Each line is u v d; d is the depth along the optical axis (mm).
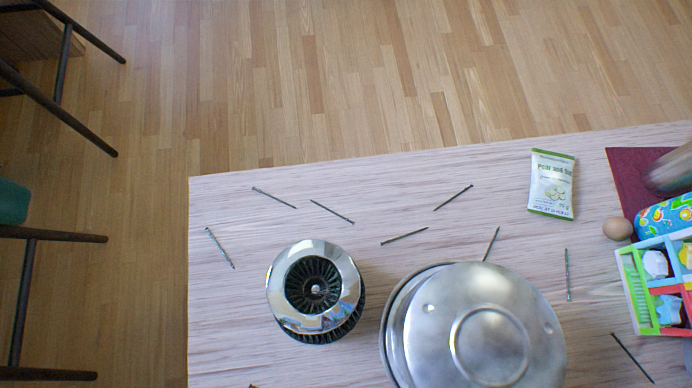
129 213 1220
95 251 1176
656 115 1363
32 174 1265
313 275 523
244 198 675
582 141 720
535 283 626
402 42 1469
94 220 1211
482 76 1416
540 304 464
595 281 628
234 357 584
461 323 446
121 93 1379
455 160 704
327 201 674
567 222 663
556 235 655
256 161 1288
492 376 426
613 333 593
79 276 1149
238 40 1466
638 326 594
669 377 578
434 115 1356
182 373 1059
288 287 494
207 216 663
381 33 1483
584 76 1420
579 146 716
